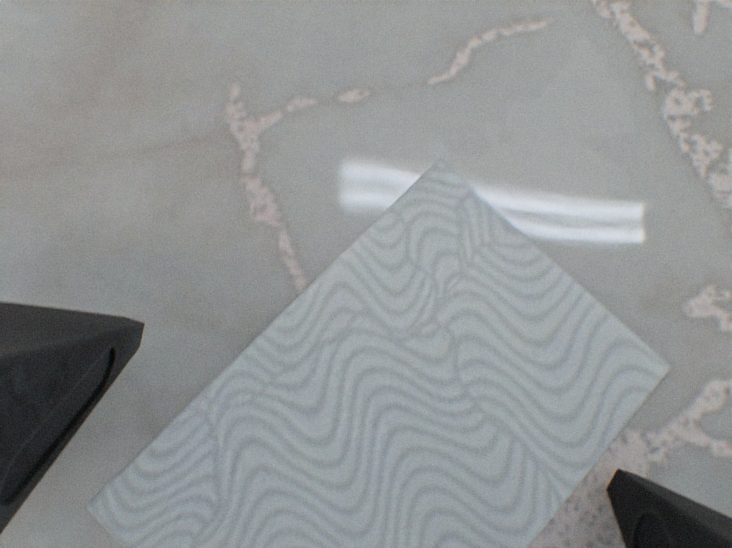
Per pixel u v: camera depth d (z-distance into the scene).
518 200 0.132
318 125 0.133
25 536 0.110
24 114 0.129
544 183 0.133
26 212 0.124
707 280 0.130
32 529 0.110
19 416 0.070
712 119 0.139
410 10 0.141
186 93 0.132
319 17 0.139
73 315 0.096
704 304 0.129
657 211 0.133
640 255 0.130
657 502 0.100
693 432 0.122
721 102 0.141
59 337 0.078
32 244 0.122
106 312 0.120
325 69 0.136
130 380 0.117
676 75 0.142
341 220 0.128
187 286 0.122
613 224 0.132
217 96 0.133
